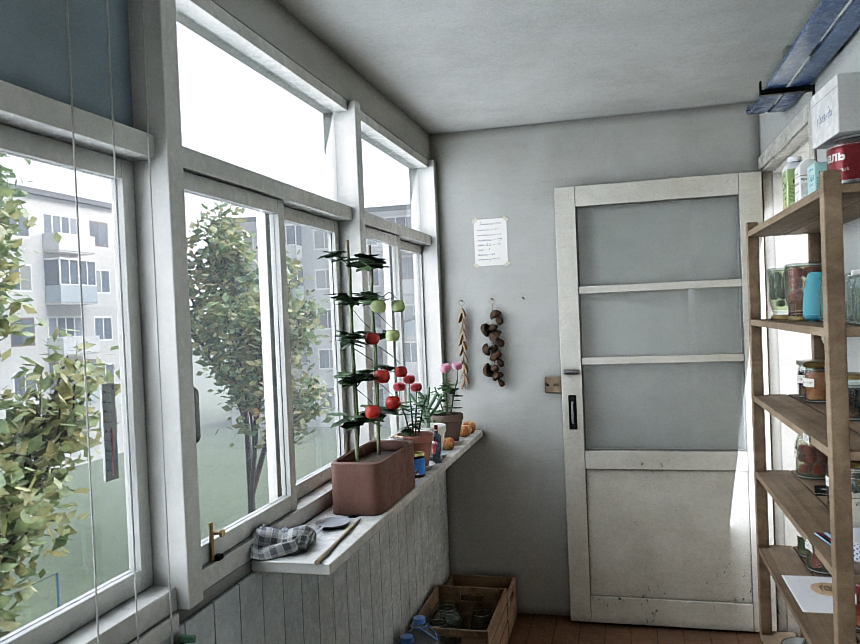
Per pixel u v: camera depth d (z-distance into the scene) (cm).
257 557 195.2
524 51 275.9
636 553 371.1
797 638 245.0
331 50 265.4
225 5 194.2
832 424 160.1
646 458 367.6
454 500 400.6
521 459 391.2
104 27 155.5
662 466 365.8
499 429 393.6
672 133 368.5
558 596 388.3
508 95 331.4
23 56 134.0
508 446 392.7
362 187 282.9
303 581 224.3
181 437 163.0
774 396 254.9
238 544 193.3
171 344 162.8
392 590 306.0
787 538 355.8
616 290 369.4
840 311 159.2
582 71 302.1
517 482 392.0
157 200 162.7
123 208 160.2
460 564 400.7
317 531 214.2
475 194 393.4
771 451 358.7
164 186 162.2
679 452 363.7
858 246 214.5
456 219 396.3
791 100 275.0
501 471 393.9
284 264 225.2
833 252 159.2
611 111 366.0
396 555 312.8
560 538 387.3
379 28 248.0
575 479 376.4
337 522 227.4
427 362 396.1
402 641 287.5
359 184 279.8
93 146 149.3
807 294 207.8
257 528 200.4
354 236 279.6
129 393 161.0
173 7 165.9
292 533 200.5
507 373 391.8
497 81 310.6
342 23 242.4
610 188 368.4
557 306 384.5
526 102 343.8
